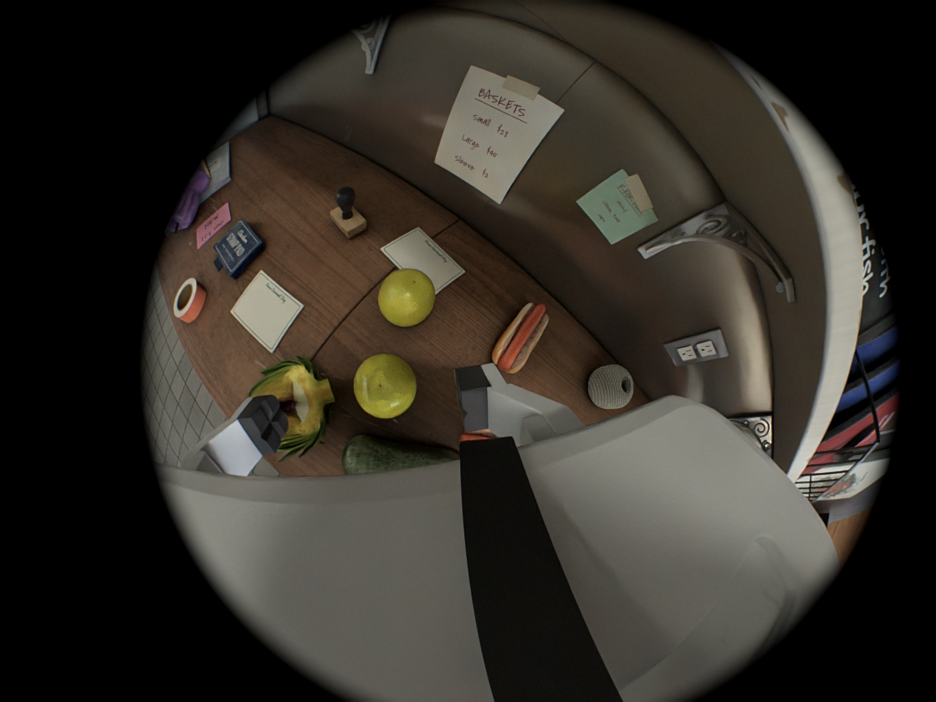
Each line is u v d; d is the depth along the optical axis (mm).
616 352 436
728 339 254
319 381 170
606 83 79
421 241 277
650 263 246
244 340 129
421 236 278
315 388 164
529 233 300
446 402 265
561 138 157
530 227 289
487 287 324
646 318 326
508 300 339
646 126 106
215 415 372
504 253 356
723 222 143
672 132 97
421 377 255
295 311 175
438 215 299
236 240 99
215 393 93
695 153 102
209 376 88
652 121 98
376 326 234
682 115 52
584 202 218
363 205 232
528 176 218
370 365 173
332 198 203
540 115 136
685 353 325
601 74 71
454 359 280
